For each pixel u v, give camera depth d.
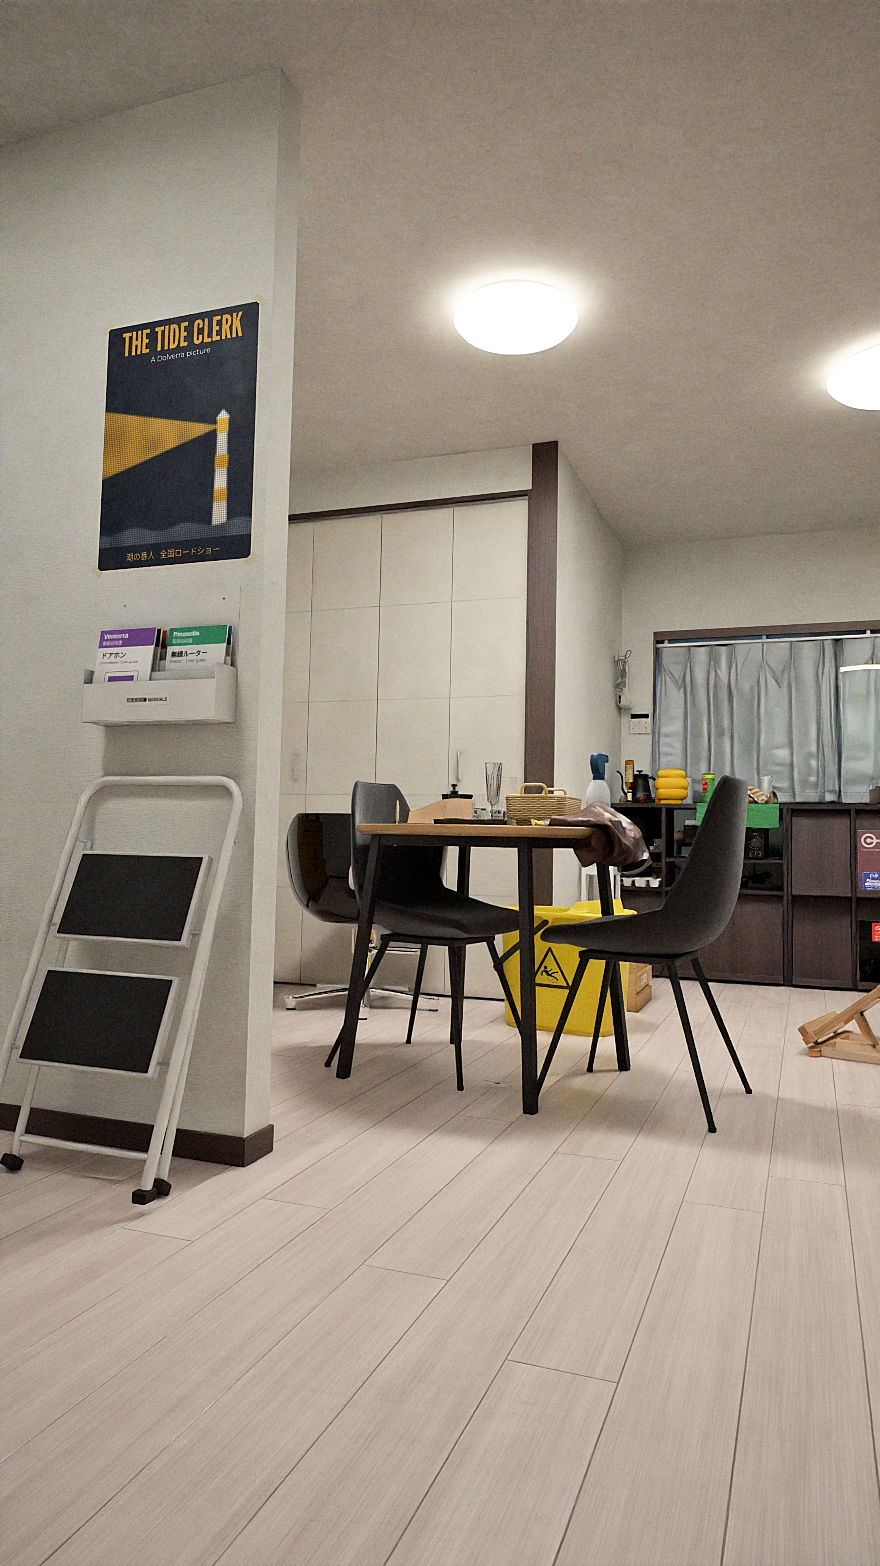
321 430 4.242
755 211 2.716
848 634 5.453
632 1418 1.187
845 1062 3.176
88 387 2.360
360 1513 1.011
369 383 3.794
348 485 4.646
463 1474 1.076
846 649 5.375
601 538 5.232
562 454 4.404
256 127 2.248
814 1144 2.295
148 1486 1.046
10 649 2.383
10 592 2.396
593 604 5.025
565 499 4.454
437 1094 2.673
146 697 2.134
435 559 4.482
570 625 4.533
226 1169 2.040
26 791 2.334
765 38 2.133
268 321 2.198
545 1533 0.987
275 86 2.239
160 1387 1.233
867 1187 2.012
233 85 2.279
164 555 2.246
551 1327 1.405
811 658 5.445
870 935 4.795
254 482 2.178
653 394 3.837
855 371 3.480
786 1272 1.603
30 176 2.474
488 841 2.687
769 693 5.485
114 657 2.206
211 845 2.148
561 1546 0.970
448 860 4.352
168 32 2.150
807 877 4.894
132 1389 1.227
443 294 3.163
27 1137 2.006
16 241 2.474
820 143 2.448
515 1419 1.180
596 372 3.667
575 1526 0.998
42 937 2.106
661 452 4.404
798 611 5.461
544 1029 3.591
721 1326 1.419
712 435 4.210
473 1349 1.340
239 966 2.102
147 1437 1.130
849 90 2.275
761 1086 2.836
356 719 4.559
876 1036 3.484
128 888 2.083
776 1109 2.595
